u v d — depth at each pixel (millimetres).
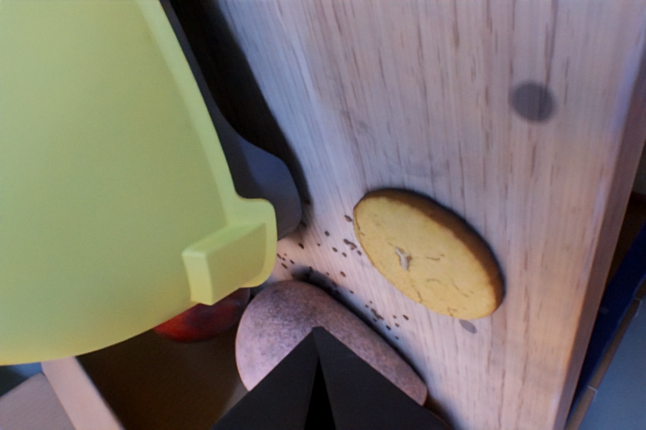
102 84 131
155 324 202
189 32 198
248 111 209
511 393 213
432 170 146
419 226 154
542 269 141
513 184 127
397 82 132
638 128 108
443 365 248
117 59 132
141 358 461
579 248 125
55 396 506
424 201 153
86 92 129
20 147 122
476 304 162
